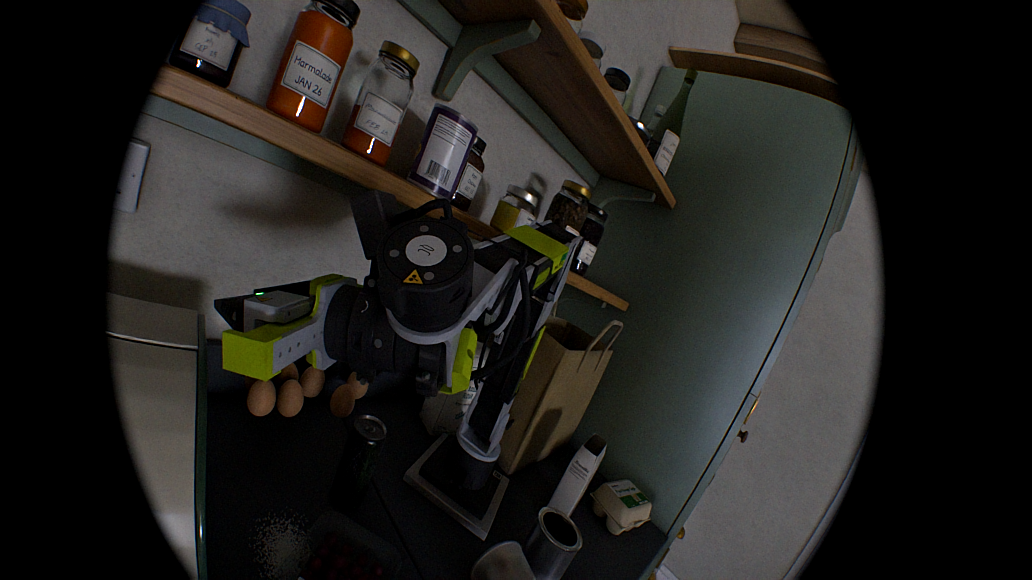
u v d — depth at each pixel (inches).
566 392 32.31
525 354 21.86
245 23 12.97
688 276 37.01
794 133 31.36
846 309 63.10
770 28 49.75
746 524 69.47
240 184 19.32
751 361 31.72
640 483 36.79
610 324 31.62
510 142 31.67
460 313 9.22
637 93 41.47
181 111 15.25
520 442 30.49
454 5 21.49
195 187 17.72
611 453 39.52
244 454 19.10
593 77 22.21
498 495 26.85
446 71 23.87
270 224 21.34
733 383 32.49
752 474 70.79
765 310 31.54
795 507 63.49
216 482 16.53
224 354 7.52
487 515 24.32
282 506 17.67
